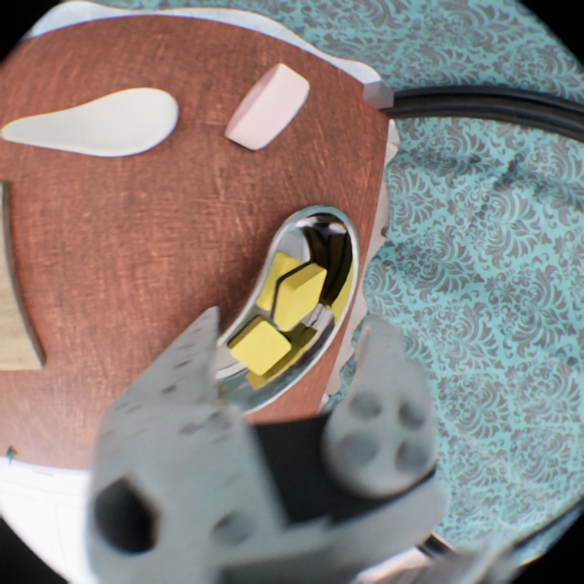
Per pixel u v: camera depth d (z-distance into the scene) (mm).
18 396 88
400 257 271
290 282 177
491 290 171
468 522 110
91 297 136
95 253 128
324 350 234
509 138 108
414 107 166
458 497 154
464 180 165
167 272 170
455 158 180
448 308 204
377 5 53
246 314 164
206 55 101
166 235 158
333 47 127
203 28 81
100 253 131
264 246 189
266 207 195
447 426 211
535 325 120
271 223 204
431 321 222
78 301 129
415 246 264
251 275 215
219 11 113
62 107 57
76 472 155
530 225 116
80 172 96
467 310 186
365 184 244
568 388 67
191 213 162
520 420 120
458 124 153
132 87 87
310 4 71
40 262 97
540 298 122
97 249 128
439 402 214
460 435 189
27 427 94
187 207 158
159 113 99
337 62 238
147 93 85
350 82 173
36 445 101
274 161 179
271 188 189
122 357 169
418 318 238
